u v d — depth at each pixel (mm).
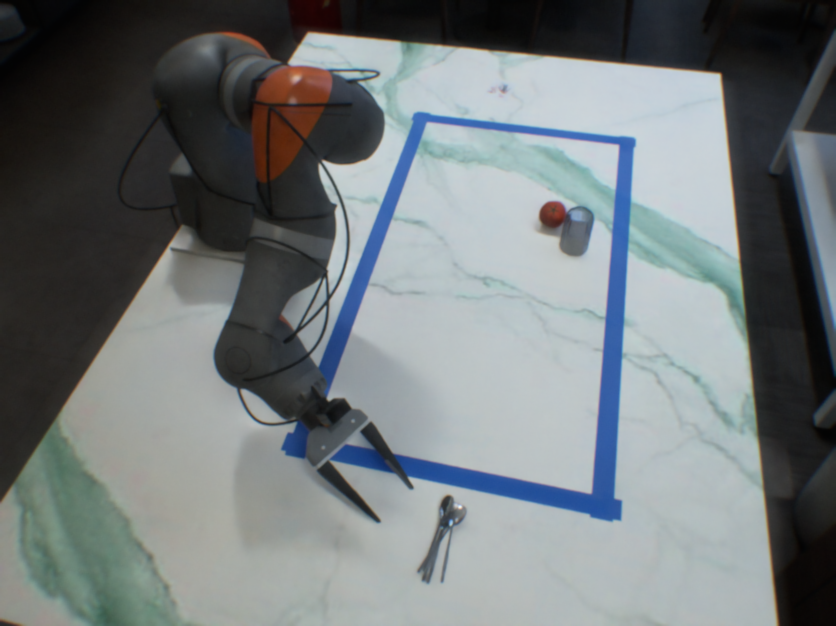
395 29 3717
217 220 1537
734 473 1212
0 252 2653
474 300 1485
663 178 1738
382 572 1112
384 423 1291
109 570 1122
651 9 3808
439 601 1081
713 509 1170
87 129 3170
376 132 1097
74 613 1079
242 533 1158
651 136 1852
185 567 1123
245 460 1247
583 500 1184
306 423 1125
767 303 2415
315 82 1010
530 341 1410
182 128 1342
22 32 3531
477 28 3666
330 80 1027
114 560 1132
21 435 2126
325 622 1063
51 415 2171
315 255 1082
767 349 2285
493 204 1686
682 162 1778
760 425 2100
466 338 1418
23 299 2493
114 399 1337
